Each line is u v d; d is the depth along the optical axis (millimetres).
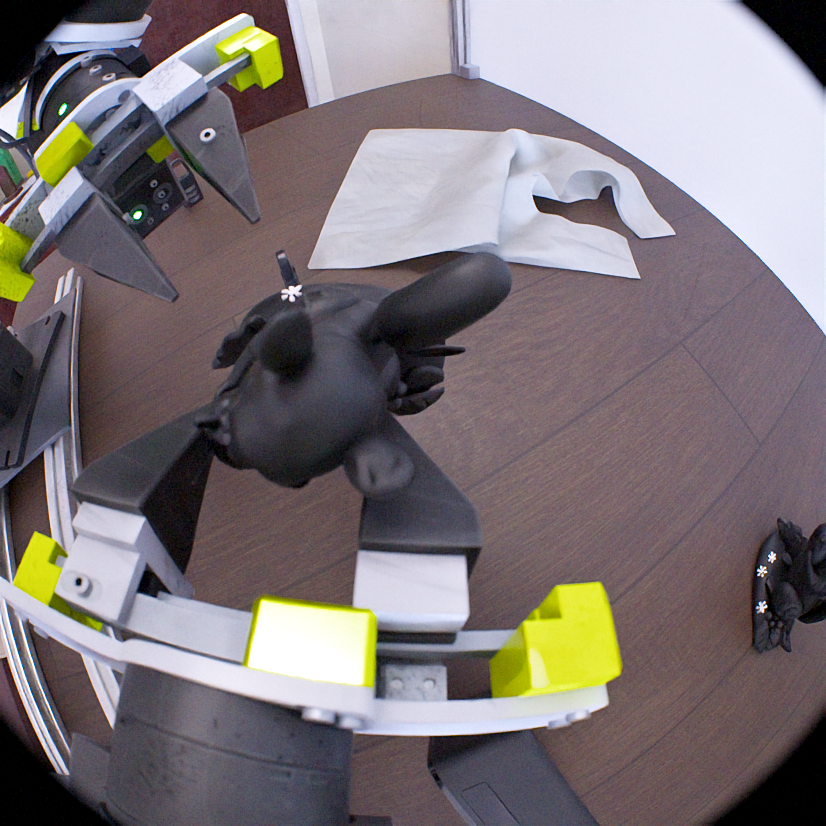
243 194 129
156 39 988
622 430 266
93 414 306
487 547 238
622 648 198
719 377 278
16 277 104
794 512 216
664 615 203
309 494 261
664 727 163
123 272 120
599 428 268
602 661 65
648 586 214
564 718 71
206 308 349
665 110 349
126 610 68
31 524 254
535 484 254
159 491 90
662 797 130
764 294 320
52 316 318
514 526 243
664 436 260
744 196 322
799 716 122
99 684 167
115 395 313
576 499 247
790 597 156
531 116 504
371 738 185
